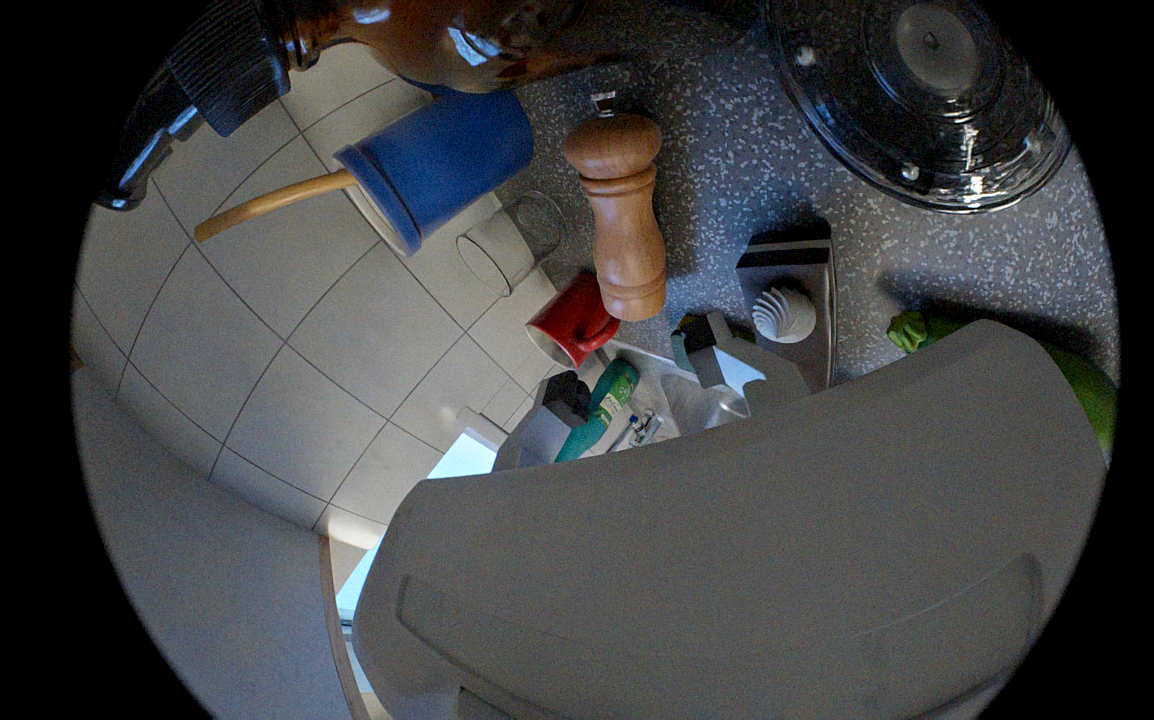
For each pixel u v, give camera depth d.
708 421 0.664
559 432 0.104
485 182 0.185
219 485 0.114
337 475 0.232
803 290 0.118
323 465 0.218
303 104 0.107
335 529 0.231
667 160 0.147
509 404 0.402
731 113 0.101
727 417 0.668
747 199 0.136
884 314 0.119
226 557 0.073
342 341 0.218
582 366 0.495
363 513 0.261
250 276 0.131
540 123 0.172
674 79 0.101
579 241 0.273
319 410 0.210
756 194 0.129
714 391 0.631
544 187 0.235
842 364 0.170
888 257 0.096
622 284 0.195
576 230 0.261
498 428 0.398
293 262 0.161
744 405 0.609
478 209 0.287
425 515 0.076
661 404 0.490
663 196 0.172
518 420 0.422
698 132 0.120
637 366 0.426
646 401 0.528
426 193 0.147
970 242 0.052
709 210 0.159
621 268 0.182
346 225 0.190
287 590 0.113
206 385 0.107
